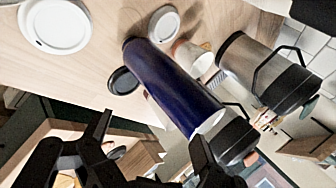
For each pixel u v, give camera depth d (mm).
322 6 108
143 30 332
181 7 351
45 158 83
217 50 588
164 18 330
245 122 510
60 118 410
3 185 390
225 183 124
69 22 231
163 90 237
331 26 113
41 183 73
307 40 538
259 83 514
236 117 515
